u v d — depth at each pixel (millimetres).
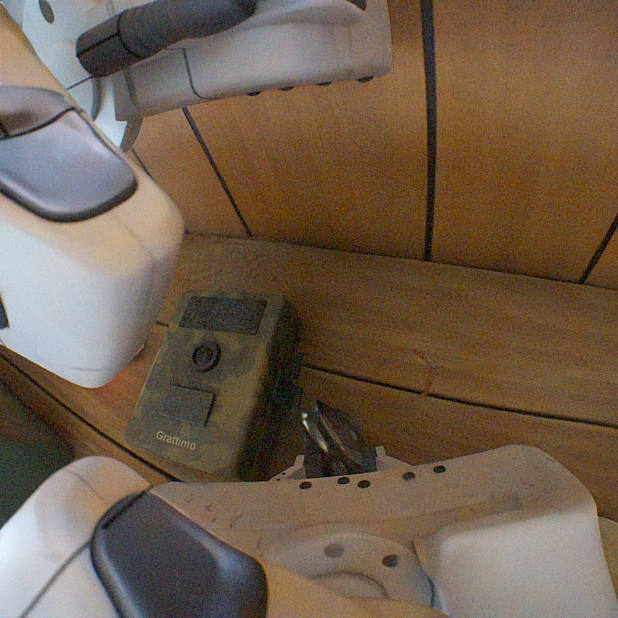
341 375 276
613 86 137
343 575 85
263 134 261
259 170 297
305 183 292
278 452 240
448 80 176
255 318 249
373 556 86
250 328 244
